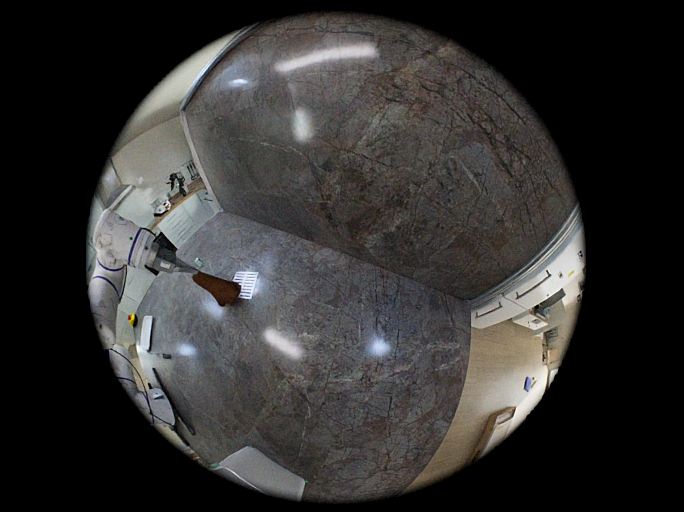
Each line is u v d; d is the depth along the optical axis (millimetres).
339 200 393
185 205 1123
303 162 332
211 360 268
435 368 287
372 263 554
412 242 383
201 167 527
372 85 118
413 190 268
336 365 324
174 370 171
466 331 349
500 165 101
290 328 391
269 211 595
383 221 380
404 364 314
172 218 982
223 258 556
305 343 364
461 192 203
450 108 90
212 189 691
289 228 631
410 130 169
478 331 917
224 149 368
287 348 349
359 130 213
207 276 314
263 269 528
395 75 83
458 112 86
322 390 272
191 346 273
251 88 143
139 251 89
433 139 159
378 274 530
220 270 511
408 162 225
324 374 305
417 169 226
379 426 183
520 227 134
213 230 701
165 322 286
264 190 493
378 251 485
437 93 78
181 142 730
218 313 387
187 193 1172
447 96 73
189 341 283
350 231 474
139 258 90
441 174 204
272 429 160
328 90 149
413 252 409
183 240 1259
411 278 508
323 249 605
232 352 309
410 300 457
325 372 309
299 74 116
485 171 135
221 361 278
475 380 559
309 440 150
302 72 111
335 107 182
